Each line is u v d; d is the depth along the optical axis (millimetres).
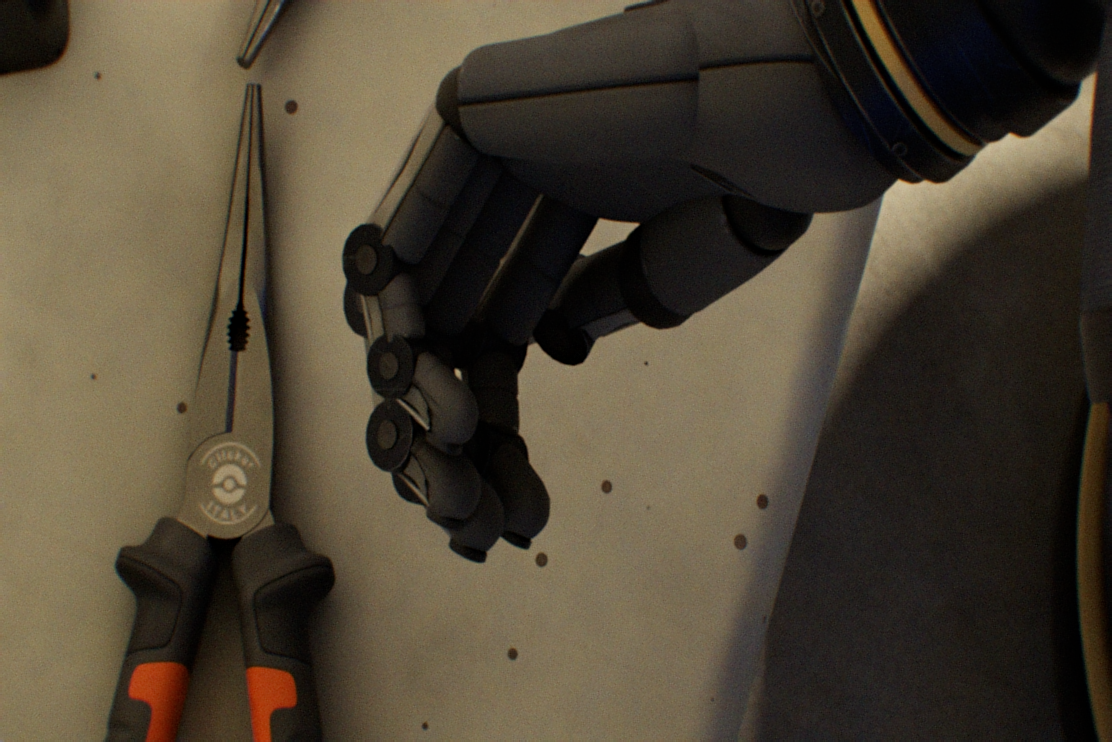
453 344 648
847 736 1499
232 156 793
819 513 1530
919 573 1522
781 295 782
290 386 776
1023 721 1501
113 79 799
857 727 1500
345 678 755
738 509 767
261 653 734
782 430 773
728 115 559
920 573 1522
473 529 623
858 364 1551
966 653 1510
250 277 772
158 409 774
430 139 596
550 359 778
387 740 751
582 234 649
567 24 803
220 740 751
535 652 757
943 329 1557
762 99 555
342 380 776
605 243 786
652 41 566
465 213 617
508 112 582
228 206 789
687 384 776
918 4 533
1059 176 1580
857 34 543
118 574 750
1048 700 1504
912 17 537
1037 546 1525
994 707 1503
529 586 761
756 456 771
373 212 608
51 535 765
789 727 1501
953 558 1524
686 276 624
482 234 633
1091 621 1332
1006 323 1558
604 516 766
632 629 758
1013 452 1539
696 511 767
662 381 776
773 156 562
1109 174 517
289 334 779
